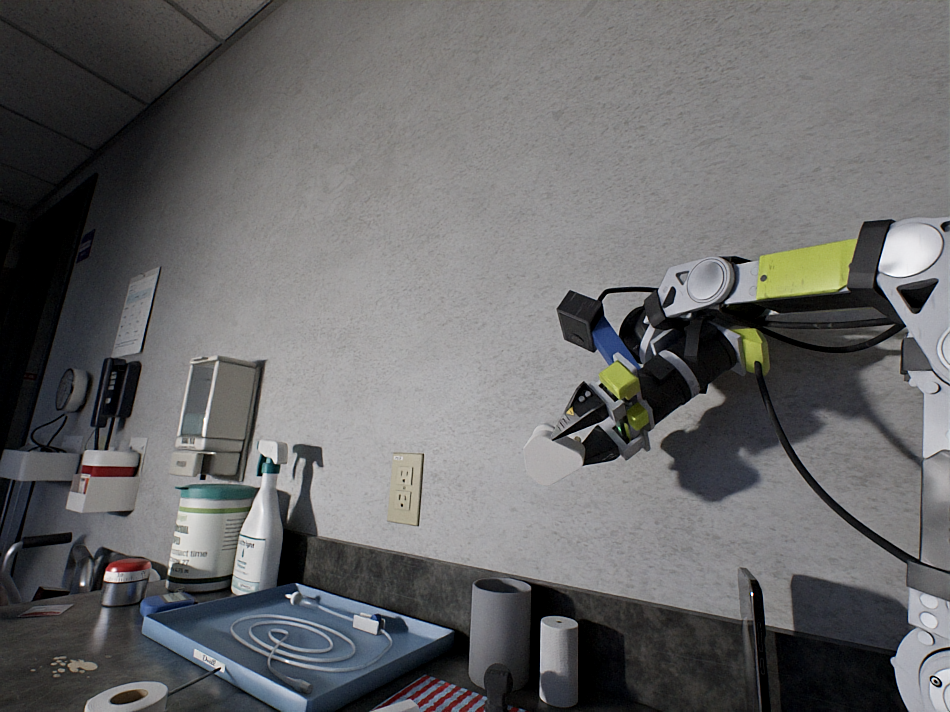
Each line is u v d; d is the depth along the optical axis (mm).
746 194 577
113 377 1484
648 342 498
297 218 1153
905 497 437
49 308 2967
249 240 1266
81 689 475
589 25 774
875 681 409
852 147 524
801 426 494
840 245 348
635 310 538
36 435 1915
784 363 515
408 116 994
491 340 743
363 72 1133
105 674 508
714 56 640
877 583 435
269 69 1439
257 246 1234
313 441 931
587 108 739
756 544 493
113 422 1460
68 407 1638
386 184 984
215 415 993
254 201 1300
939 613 269
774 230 550
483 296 772
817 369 497
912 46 514
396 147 993
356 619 675
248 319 1177
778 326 447
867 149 516
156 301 1529
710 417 544
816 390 494
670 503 547
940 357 283
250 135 1410
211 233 1410
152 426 1344
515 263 750
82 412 1681
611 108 714
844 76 545
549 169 754
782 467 495
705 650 482
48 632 612
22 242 2883
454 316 798
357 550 778
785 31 594
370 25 1163
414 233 901
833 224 518
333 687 499
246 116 1457
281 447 862
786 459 495
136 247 1748
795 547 474
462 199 849
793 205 545
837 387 484
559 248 710
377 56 1114
